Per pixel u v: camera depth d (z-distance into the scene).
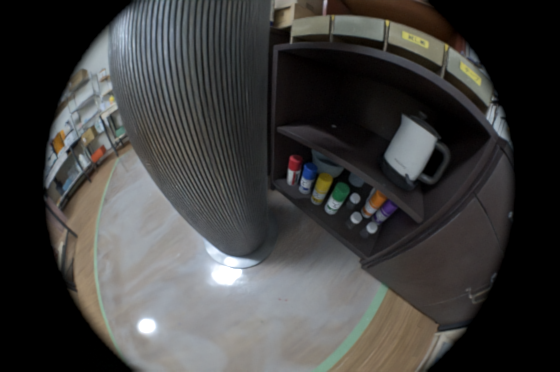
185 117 0.087
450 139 0.140
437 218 0.143
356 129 0.495
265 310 0.304
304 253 0.454
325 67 0.379
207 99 0.089
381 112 0.438
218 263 0.402
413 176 0.224
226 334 0.221
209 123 0.104
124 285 0.191
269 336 0.235
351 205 0.529
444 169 0.148
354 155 0.331
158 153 0.096
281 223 0.540
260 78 0.121
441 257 0.118
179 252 0.400
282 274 0.397
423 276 0.164
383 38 0.092
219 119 0.109
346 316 0.273
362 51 0.124
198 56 0.057
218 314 0.270
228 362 0.134
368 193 0.588
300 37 0.226
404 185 0.240
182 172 0.125
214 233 0.241
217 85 0.086
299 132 0.399
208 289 0.328
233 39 0.062
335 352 0.170
